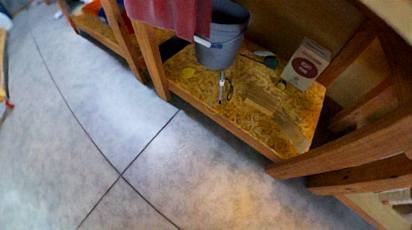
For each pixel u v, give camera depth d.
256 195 0.694
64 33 1.318
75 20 1.046
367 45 0.437
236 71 0.774
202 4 0.272
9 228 0.437
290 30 0.746
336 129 0.819
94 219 0.595
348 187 0.441
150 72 0.715
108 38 0.868
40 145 0.736
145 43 0.524
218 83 0.733
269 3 0.699
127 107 0.886
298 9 0.621
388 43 0.294
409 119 0.124
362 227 0.560
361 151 0.245
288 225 0.620
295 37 0.758
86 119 0.839
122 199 0.659
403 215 0.359
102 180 0.691
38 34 1.402
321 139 0.832
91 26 0.961
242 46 0.870
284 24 0.742
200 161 0.765
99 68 1.031
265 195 0.693
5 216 0.465
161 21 0.329
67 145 0.756
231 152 0.790
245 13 0.601
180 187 0.705
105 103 0.894
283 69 0.804
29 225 0.495
